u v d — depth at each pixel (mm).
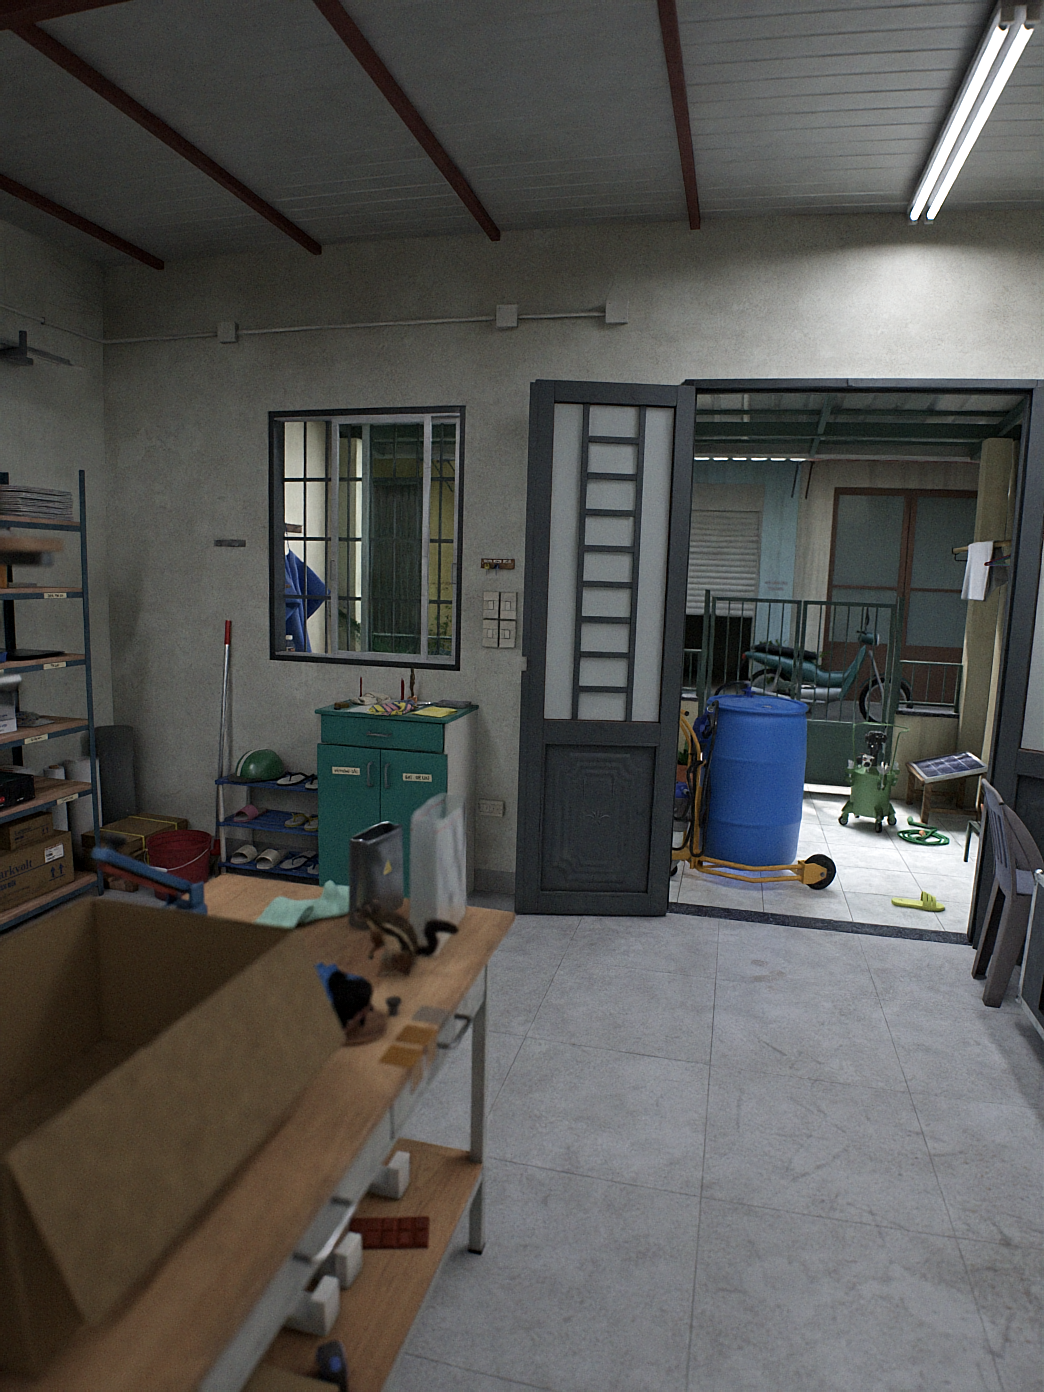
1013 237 3081
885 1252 1818
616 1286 1722
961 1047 2686
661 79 2373
